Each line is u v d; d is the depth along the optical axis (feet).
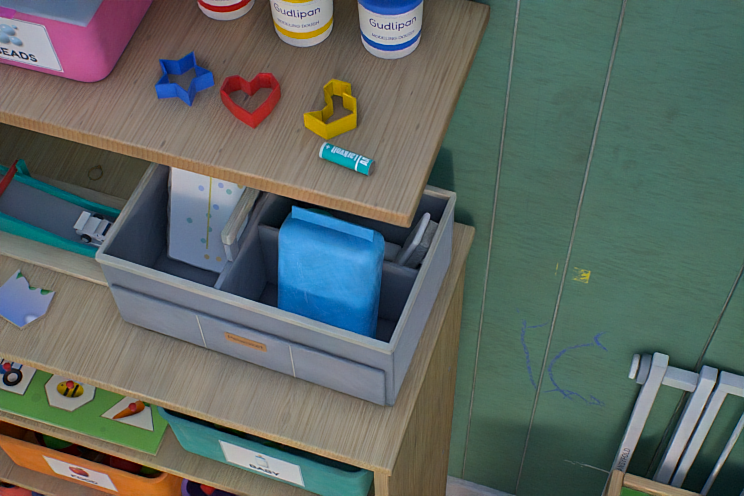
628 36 3.599
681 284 4.580
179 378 4.253
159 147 3.350
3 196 4.590
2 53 3.477
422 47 3.554
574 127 4.025
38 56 3.430
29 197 4.609
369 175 3.280
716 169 3.967
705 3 3.396
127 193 4.733
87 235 4.512
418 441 4.848
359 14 3.456
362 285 3.864
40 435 6.082
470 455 6.591
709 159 3.937
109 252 4.091
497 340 5.416
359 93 3.453
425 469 5.439
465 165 4.402
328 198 3.253
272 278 4.417
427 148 3.332
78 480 5.904
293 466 4.698
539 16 3.651
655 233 4.366
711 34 3.485
